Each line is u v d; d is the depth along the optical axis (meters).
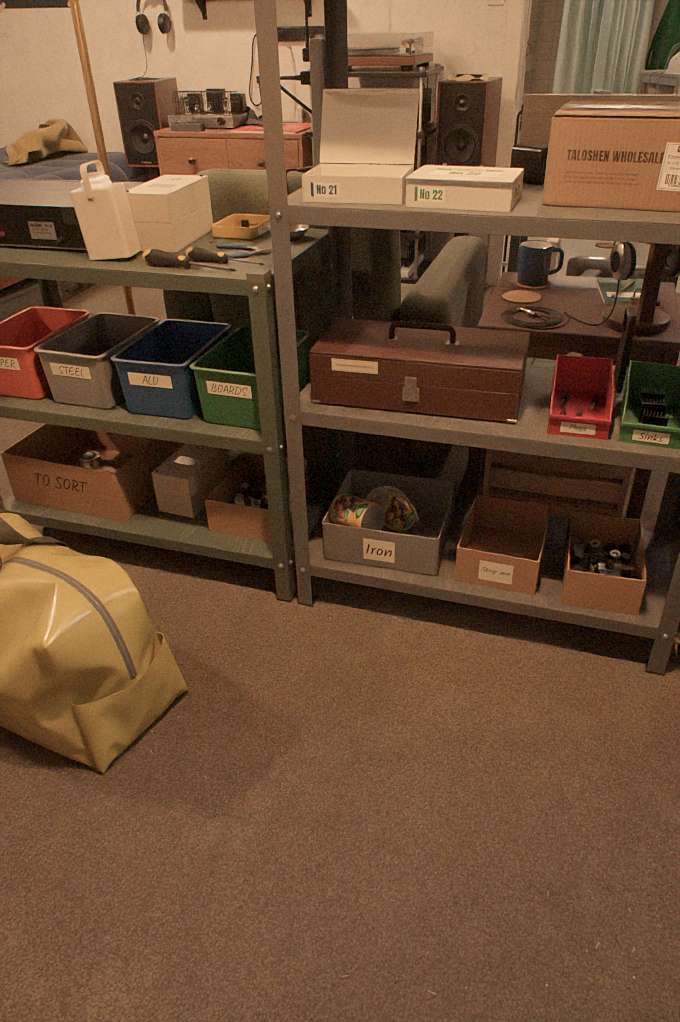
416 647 1.610
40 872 1.202
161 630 1.672
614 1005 1.024
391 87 3.393
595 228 1.120
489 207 1.171
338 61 1.414
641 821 1.254
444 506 1.799
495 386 1.355
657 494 2.095
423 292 1.801
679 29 4.598
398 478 1.791
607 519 1.647
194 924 1.127
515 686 1.511
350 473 1.814
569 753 1.372
